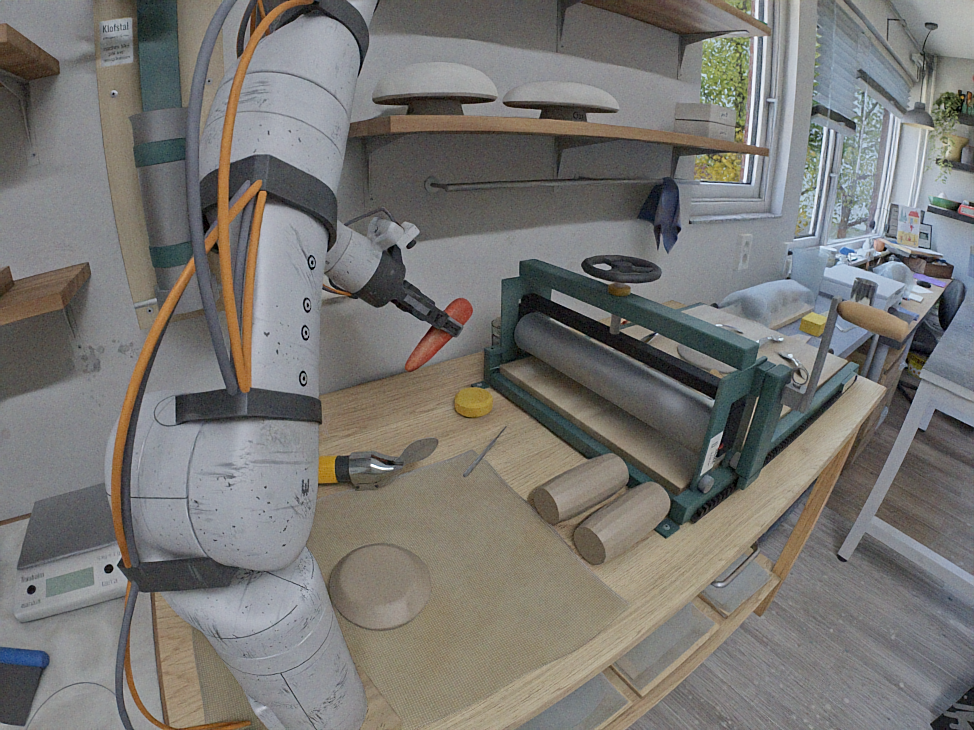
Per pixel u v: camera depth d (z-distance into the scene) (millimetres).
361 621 454
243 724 310
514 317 916
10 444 601
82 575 510
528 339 884
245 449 193
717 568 520
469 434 797
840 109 1787
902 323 400
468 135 892
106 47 488
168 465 188
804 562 1449
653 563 537
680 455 663
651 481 635
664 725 997
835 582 1341
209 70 590
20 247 530
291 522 212
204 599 229
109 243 615
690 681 1108
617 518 535
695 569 523
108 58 497
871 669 1010
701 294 1564
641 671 960
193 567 197
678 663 975
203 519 185
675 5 831
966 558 1285
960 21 1577
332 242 277
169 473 187
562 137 980
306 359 237
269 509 198
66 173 537
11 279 496
